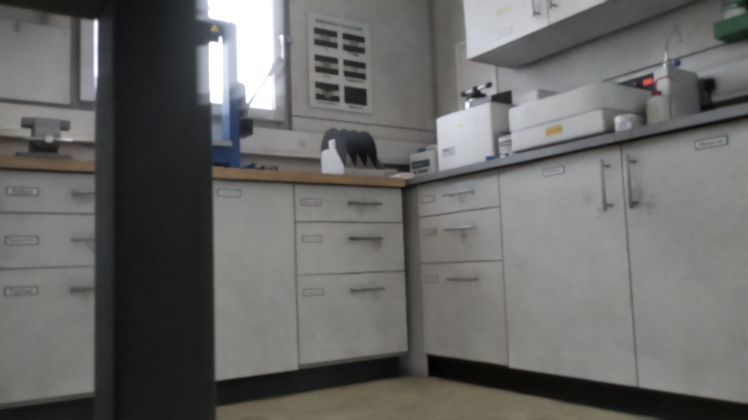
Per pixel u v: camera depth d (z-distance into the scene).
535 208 2.341
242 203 2.506
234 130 2.778
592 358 2.123
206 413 0.387
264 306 2.516
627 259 2.022
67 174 2.165
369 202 2.788
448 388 2.593
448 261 2.739
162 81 0.392
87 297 2.164
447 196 2.753
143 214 0.378
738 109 1.718
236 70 2.810
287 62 3.397
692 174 1.851
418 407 2.268
